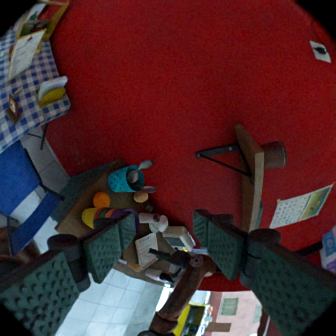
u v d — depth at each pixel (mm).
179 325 1117
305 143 255
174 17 166
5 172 236
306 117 207
